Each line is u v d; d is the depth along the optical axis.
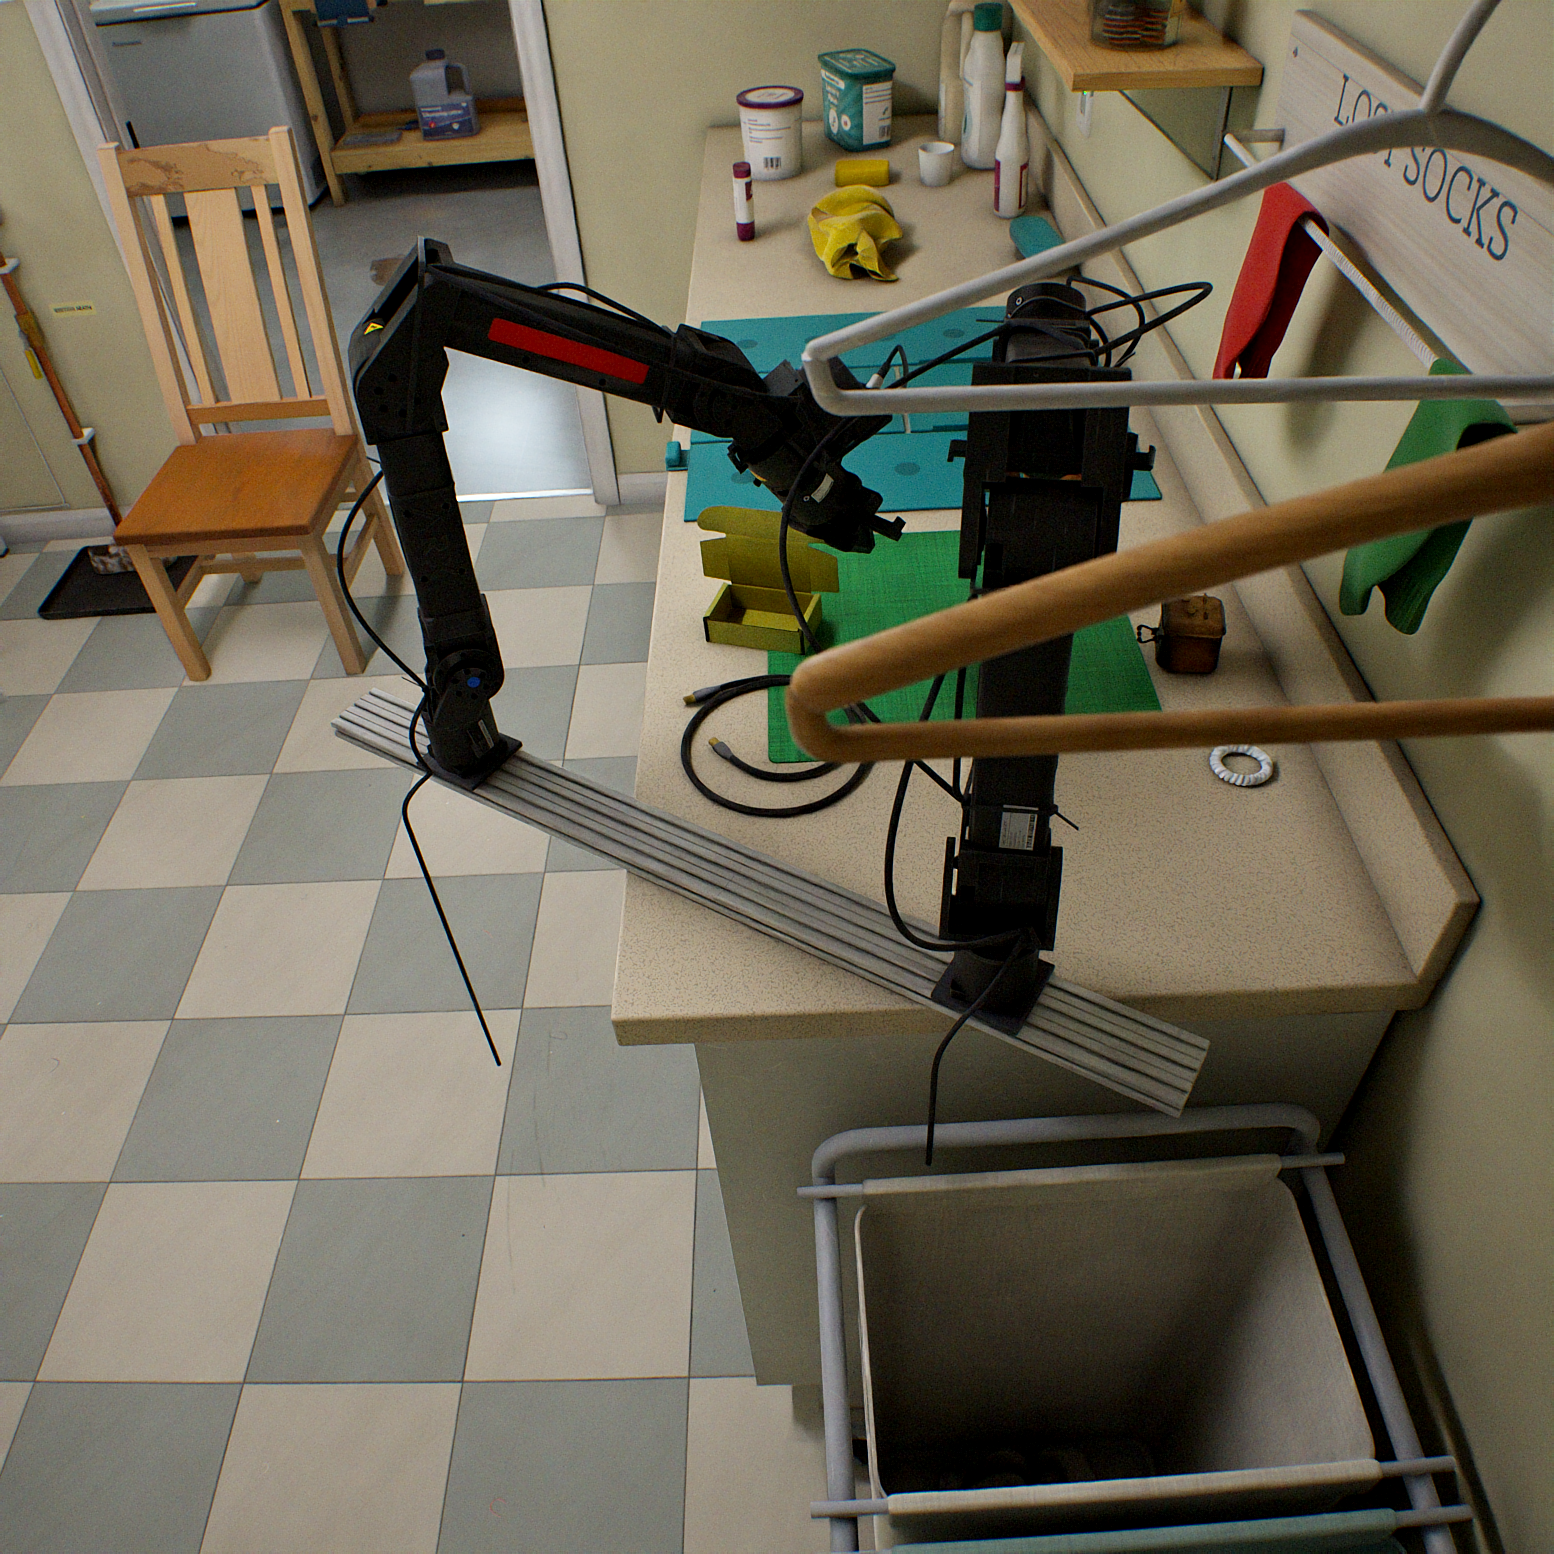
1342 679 1.042
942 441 1.544
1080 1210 1.025
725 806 1.101
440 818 2.407
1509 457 0.250
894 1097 1.053
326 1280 1.738
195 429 2.737
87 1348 1.675
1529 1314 0.812
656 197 2.686
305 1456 1.563
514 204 4.957
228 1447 1.574
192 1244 1.785
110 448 3.081
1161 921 0.984
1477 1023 0.876
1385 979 0.931
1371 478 0.261
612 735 2.558
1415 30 0.877
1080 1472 1.278
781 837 1.073
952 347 1.736
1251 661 1.212
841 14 2.436
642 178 2.657
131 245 2.507
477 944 2.174
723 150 2.456
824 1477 1.520
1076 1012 0.902
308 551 2.523
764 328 1.812
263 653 2.829
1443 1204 0.933
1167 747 0.304
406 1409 1.603
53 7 2.374
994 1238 1.053
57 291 2.794
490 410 3.639
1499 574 0.821
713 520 1.250
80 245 2.722
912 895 1.018
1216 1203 1.026
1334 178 1.000
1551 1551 0.783
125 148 2.626
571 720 2.599
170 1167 1.879
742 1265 1.278
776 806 1.101
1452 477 0.253
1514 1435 0.831
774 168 2.286
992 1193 0.985
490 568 3.030
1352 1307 0.903
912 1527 0.847
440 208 4.979
